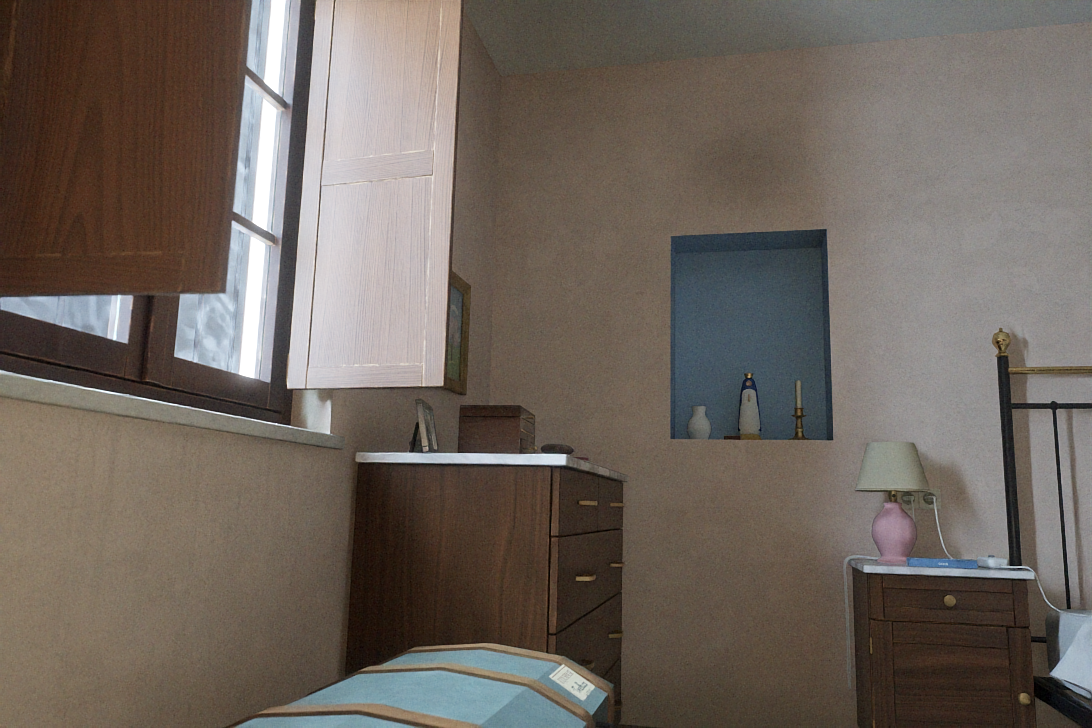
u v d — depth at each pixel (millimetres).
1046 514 2701
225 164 1043
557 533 1911
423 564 1966
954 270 2887
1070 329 2776
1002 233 2873
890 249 2946
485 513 1953
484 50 3177
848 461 2861
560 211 3245
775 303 3222
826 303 3052
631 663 2910
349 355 1867
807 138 3077
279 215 1945
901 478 2569
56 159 1088
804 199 3043
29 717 1117
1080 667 2107
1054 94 2910
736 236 3116
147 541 1343
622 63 3278
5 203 1089
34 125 1102
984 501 2748
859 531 2817
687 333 3278
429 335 1814
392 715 1117
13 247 1076
